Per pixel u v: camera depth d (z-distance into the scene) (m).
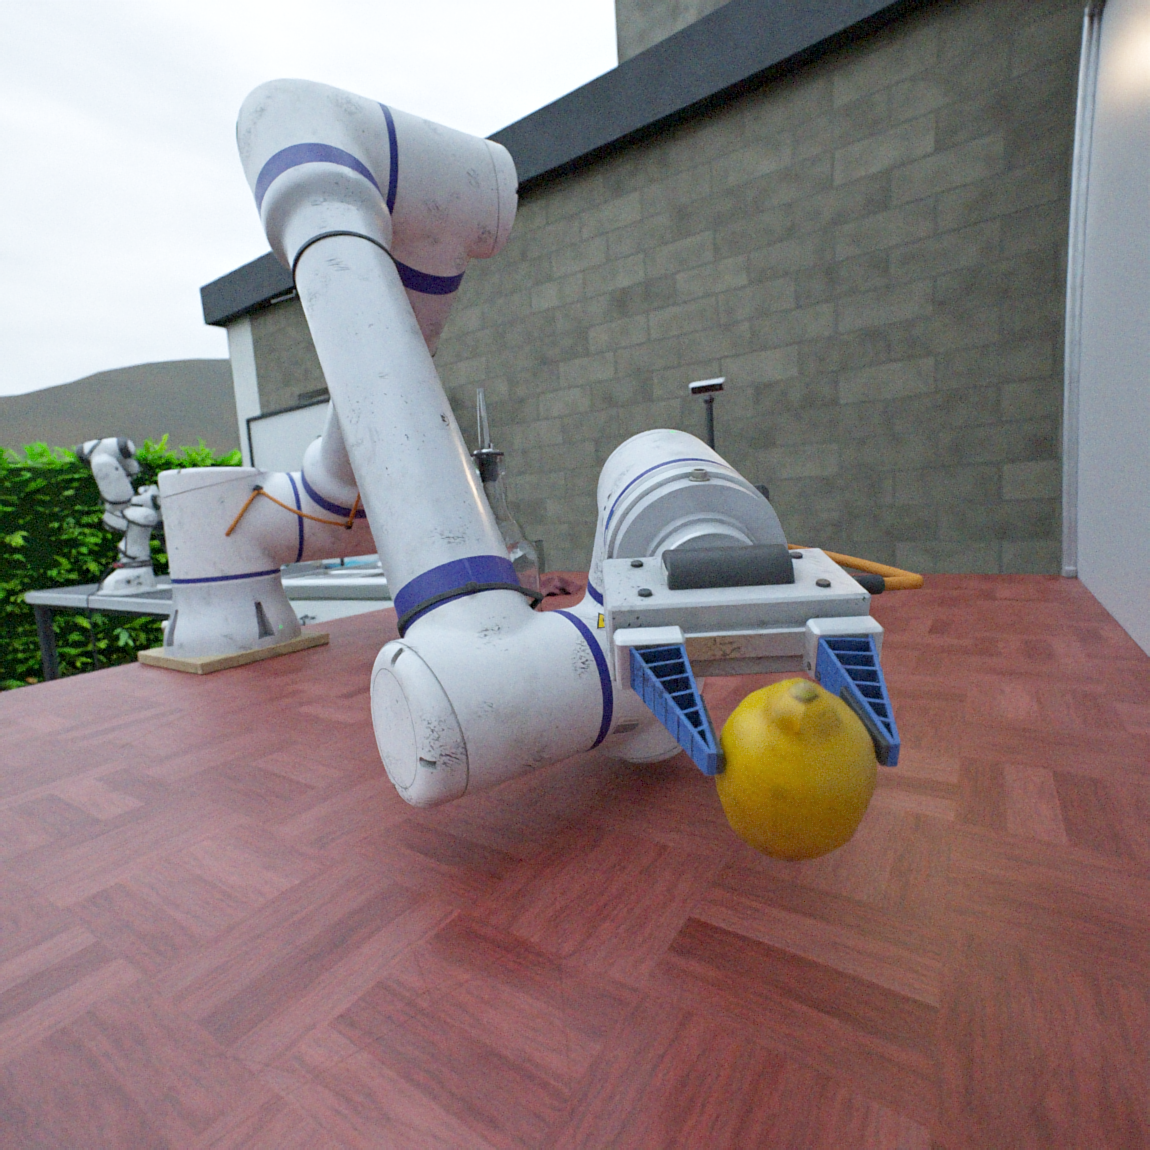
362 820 0.424
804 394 2.459
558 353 3.085
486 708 0.341
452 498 0.412
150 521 2.866
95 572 5.767
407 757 0.345
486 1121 0.212
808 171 2.359
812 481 2.482
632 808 0.415
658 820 0.397
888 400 2.297
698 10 2.521
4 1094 0.244
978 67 2.055
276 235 0.531
